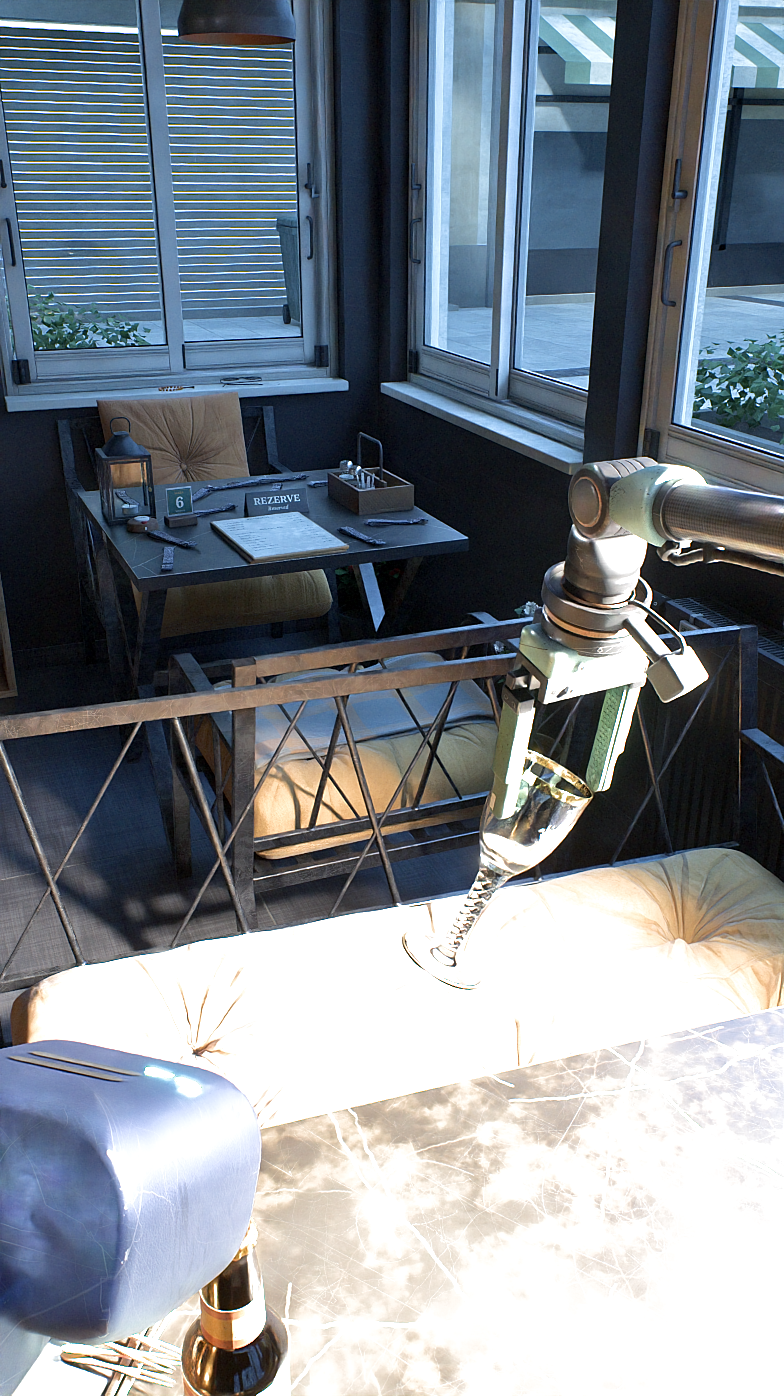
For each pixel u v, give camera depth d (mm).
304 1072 1431
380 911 1735
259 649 3983
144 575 2374
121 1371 795
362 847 2814
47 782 3112
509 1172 960
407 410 3705
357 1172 959
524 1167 965
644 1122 1011
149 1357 801
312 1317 840
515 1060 1488
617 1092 1043
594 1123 1009
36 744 3318
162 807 2756
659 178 2422
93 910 2574
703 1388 794
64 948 2448
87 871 2717
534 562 3065
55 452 3590
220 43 2497
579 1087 1048
